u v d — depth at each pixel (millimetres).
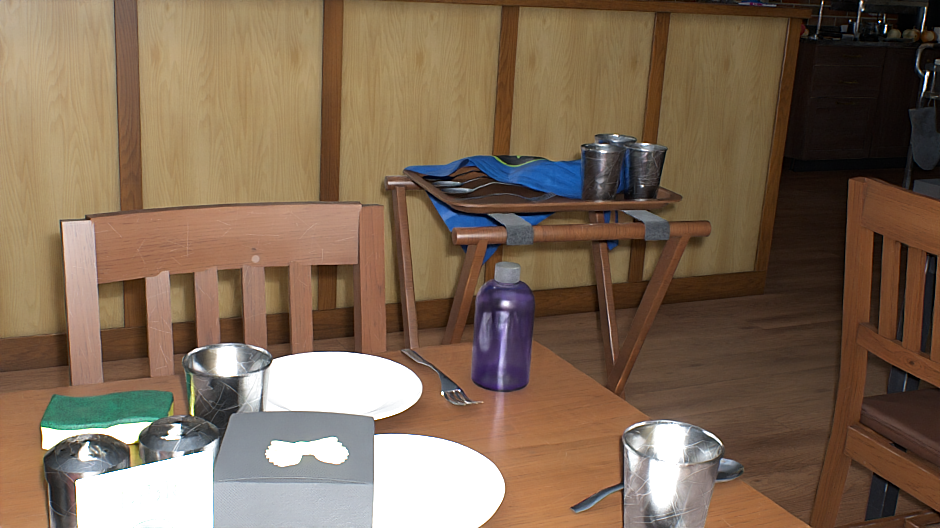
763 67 3879
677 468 752
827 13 7420
